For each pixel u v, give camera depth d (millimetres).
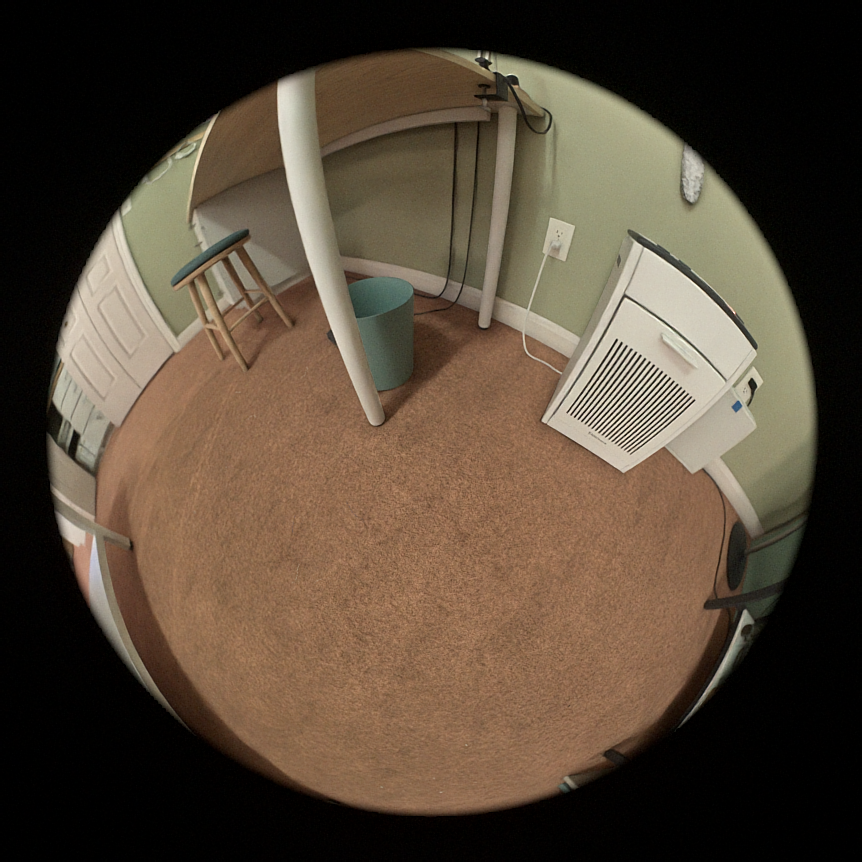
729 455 345
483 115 161
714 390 185
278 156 278
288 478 489
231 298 767
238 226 537
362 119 192
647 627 266
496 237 454
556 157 227
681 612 250
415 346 693
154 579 274
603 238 342
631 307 228
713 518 363
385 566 403
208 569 352
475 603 364
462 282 747
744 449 276
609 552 388
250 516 437
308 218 160
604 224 310
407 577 393
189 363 770
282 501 461
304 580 378
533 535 425
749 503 270
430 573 396
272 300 661
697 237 136
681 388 239
